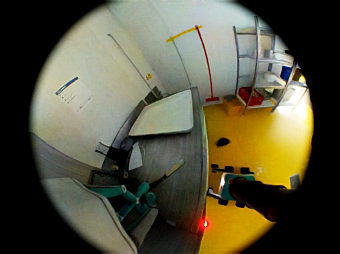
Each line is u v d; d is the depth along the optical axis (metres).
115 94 0.492
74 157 0.177
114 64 0.424
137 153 0.351
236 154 0.656
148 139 0.379
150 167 0.261
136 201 0.080
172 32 0.448
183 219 0.097
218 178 0.622
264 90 0.484
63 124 0.133
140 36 0.493
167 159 0.250
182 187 0.165
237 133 0.788
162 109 0.508
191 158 0.210
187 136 0.269
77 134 0.222
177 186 0.173
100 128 0.379
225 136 0.878
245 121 0.786
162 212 0.129
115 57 0.409
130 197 0.074
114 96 0.485
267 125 0.496
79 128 0.237
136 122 0.541
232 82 0.833
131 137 0.502
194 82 1.098
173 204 0.139
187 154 0.225
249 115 0.779
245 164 0.518
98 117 0.368
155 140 0.346
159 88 1.189
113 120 0.482
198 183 0.153
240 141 0.706
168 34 0.480
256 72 0.283
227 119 1.002
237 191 0.206
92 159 0.289
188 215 0.102
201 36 0.424
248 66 0.466
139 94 0.761
